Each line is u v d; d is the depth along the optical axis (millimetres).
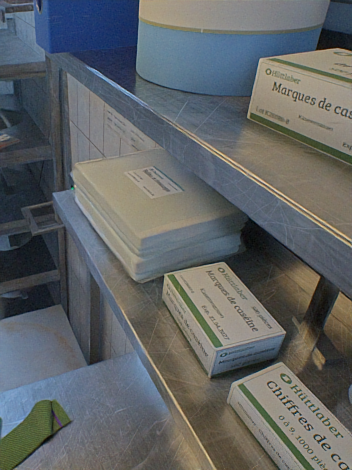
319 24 397
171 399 466
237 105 384
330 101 282
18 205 1963
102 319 1643
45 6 546
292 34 380
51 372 1656
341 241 216
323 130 291
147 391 1145
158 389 497
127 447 1019
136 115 415
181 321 531
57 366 1679
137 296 594
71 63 575
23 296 2172
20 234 2299
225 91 405
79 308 1981
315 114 294
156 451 1010
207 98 402
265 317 492
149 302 584
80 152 1504
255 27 371
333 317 557
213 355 462
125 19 585
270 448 400
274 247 641
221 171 302
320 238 229
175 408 460
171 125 355
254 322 486
